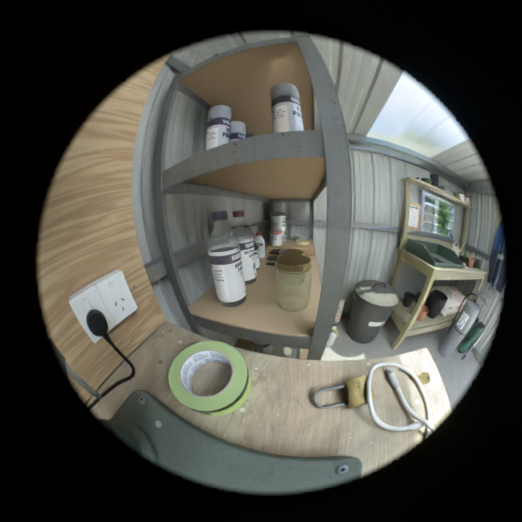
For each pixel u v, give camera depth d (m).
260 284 0.476
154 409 0.067
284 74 0.148
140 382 0.108
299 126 0.181
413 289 1.126
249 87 0.206
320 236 1.222
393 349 0.816
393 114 0.317
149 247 0.274
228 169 0.267
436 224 2.051
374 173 0.874
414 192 0.790
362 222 1.074
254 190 0.614
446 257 0.623
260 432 0.084
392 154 0.705
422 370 0.096
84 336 0.064
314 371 0.169
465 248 0.602
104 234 0.124
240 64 0.097
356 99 0.339
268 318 0.319
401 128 0.409
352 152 0.860
